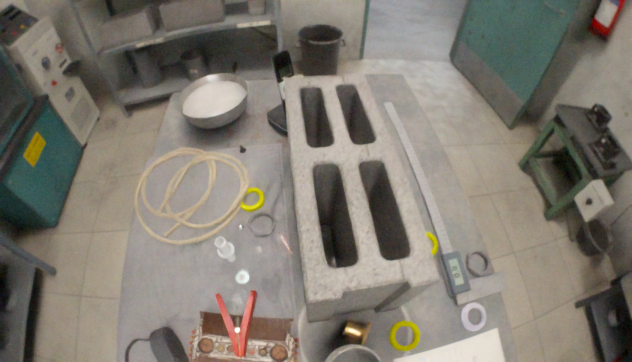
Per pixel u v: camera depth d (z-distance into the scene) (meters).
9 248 0.869
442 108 1.951
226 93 0.678
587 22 1.113
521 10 1.345
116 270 1.249
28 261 1.012
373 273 0.294
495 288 0.442
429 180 0.596
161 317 0.427
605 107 1.173
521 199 1.494
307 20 1.956
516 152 1.720
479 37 1.863
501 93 1.824
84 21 1.530
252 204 0.561
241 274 0.480
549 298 1.126
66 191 1.479
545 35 1.238
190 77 1.868
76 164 1.606
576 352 0.920
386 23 2.808
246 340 0.394
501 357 0.374
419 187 0.579
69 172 1.522
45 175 1.273
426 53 2.434
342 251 0.416
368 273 0.294
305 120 0.545
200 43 1.985
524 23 1.369
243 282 0.470
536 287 1.172
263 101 0.743
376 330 0.425
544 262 1.249
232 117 0.640
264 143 0.655
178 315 0.432
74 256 1.272
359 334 0.394
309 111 0.526
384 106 0.733
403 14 3.021
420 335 0.416
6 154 0.950
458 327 0.418
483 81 1.989
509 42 1.573
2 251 1.149
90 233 1.362
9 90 1.124
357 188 0.356
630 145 1.013
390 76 0.818
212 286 0.466
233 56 2.079
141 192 0.569
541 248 1.299
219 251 0.463
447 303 0.444
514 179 1.583
